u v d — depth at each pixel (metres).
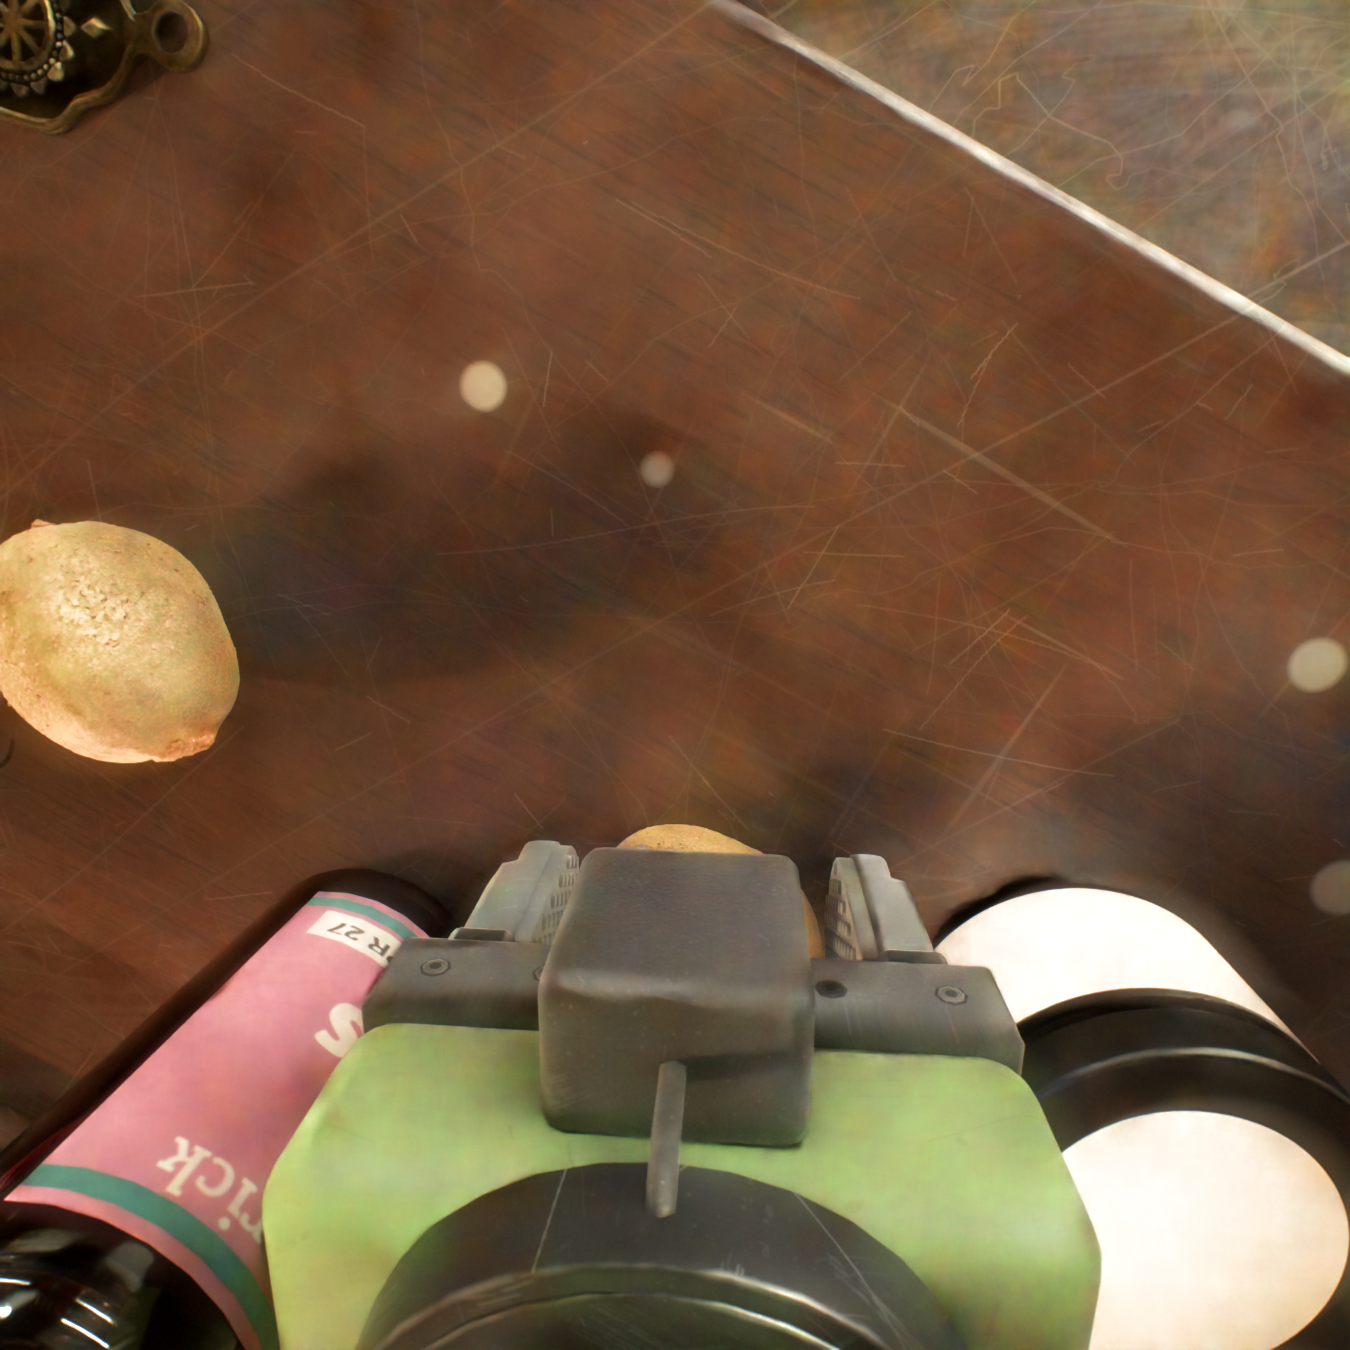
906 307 0.191
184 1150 0.141
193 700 0.193
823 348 0.195
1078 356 0.190
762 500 0.204
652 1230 0.085
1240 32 0.195
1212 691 0.204
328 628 0.221
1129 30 0.197
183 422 0.213
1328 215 0.201
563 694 0.219
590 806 0.225
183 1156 0.140
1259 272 0.205
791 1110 0.103
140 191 0.201
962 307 0.190
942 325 0.191
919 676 0.209
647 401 0.201
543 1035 0.104
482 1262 0.086
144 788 0.237
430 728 0.225
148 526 0.220
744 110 0.186
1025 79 0.201
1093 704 0.207
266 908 0.242
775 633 0.210
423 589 0.216
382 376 0.206
